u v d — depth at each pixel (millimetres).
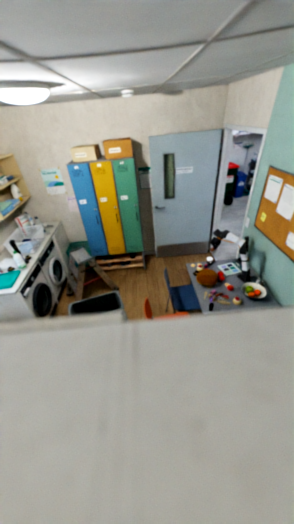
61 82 1189
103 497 161
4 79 1013
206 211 3533
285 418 189
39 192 3346
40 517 158
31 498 165
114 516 154
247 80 2260
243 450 174
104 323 291
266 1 496
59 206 3500
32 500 164
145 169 3208
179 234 3784
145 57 813
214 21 556
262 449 174
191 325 274
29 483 171
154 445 181
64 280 3591
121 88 1747
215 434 183
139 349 253
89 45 619
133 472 169
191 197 3380
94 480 168
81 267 2804
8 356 261
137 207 3083
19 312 2408
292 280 1824
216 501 155
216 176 3333
